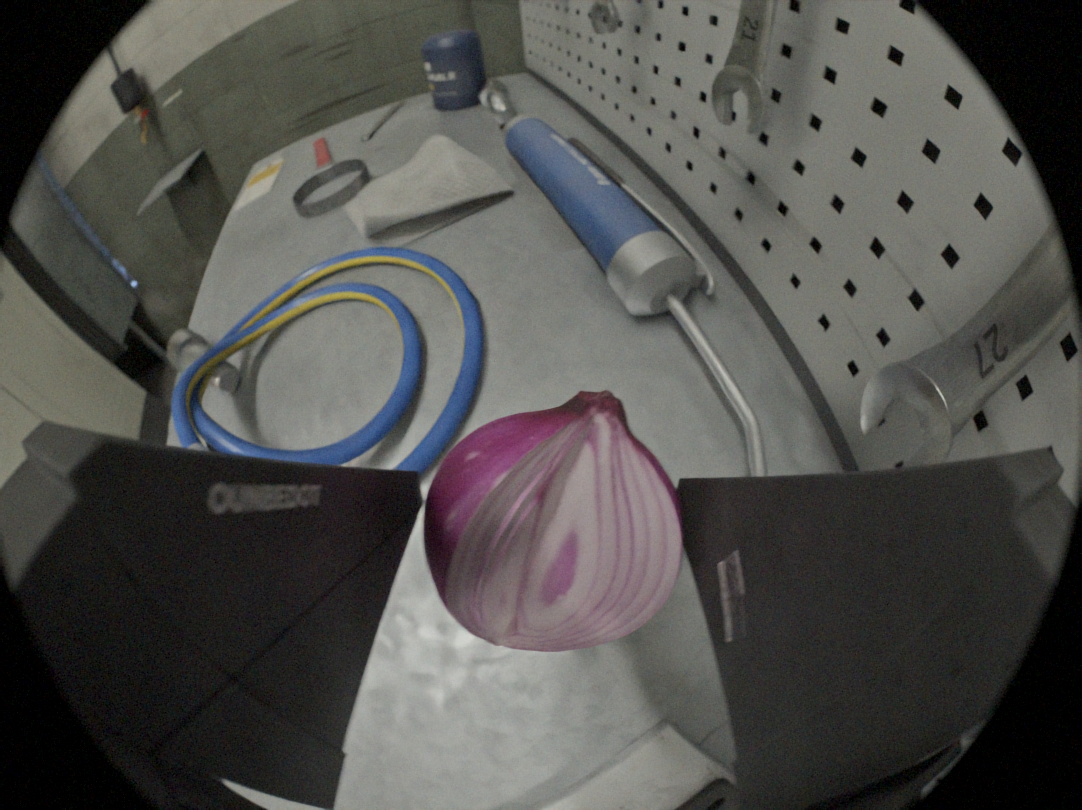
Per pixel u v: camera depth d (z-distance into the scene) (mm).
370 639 65
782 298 251
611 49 302
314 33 653
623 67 304
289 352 307
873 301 164
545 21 394
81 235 637
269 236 397
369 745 169
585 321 296
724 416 255
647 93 294
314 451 217
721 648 61
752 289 287
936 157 82
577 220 297
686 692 179
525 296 310
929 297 119
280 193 449
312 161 483
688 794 133
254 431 275
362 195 392
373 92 949
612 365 278
